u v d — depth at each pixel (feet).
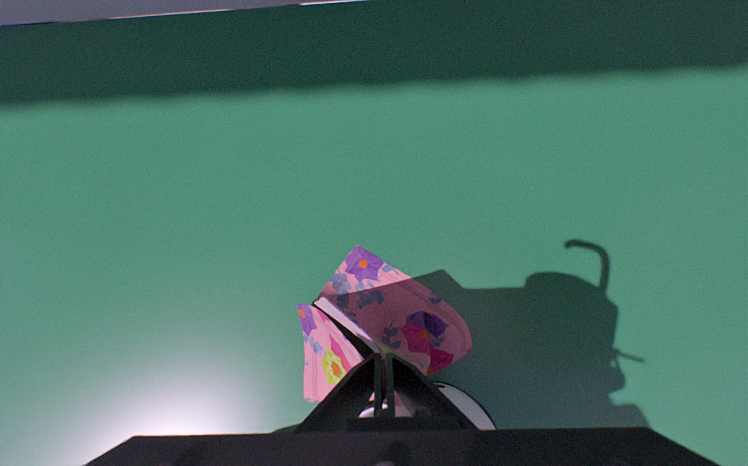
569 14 1.247
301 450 0.190
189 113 1.092
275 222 0.965
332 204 0.985
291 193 0.997
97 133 1.065
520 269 0.921
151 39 1.199
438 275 0.915
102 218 0.968
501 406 0.808
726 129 1.078
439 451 0.186
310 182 1.009
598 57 1.178
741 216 0.977
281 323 0.871
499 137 1.065
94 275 0.912
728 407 0.809
